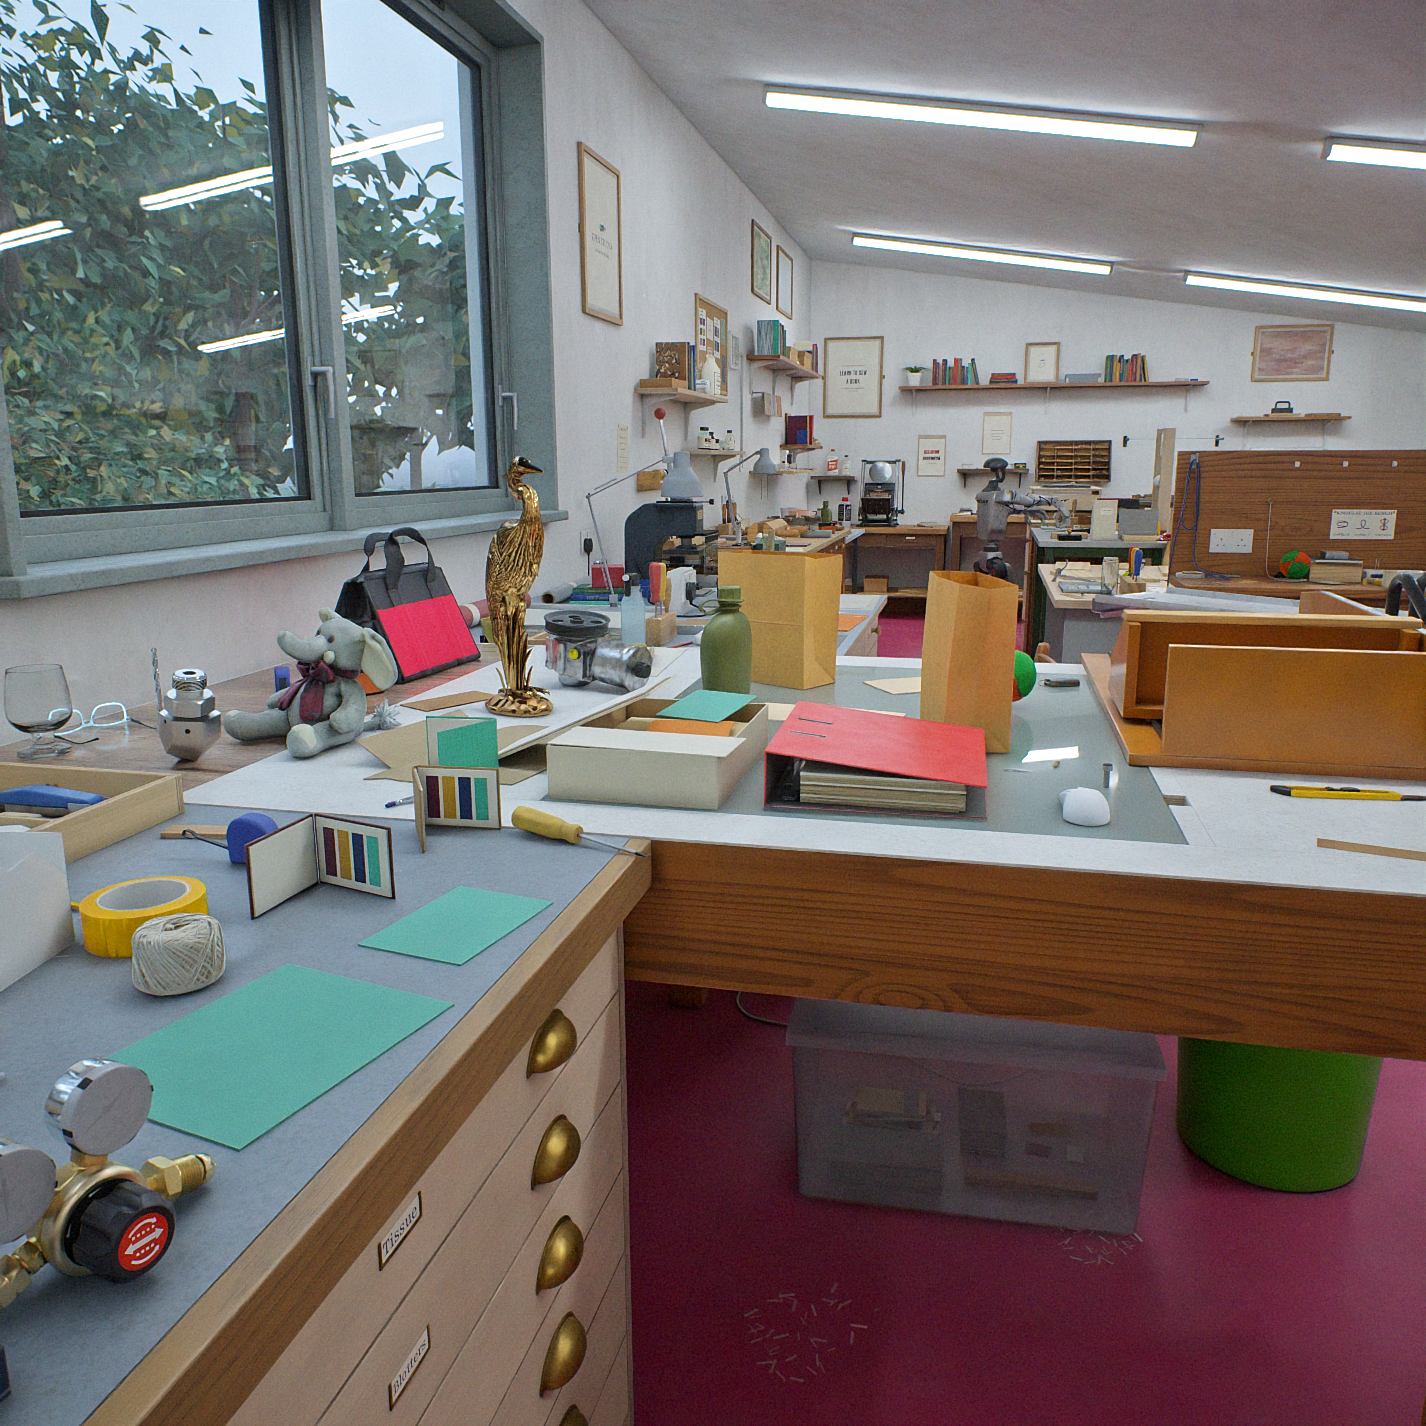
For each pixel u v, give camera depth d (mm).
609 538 4751
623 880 1256
